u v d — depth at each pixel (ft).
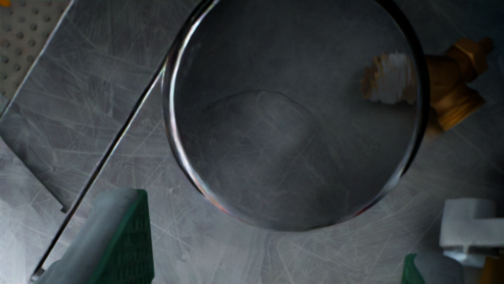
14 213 1.243
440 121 1.174
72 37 1.238
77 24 1.237
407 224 1.219
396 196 1.220
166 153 1.233
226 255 1.230
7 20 1.700
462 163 1.215
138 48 1.234
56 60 1.239
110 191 0.518
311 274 1.225
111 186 1.237
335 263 1.224
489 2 1.213
